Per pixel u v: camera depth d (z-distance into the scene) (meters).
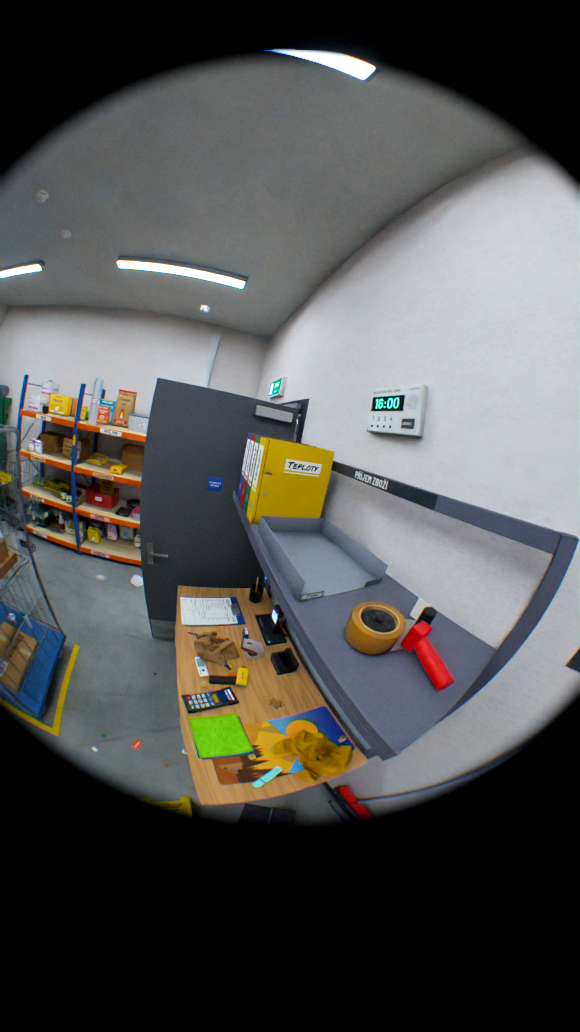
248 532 0.699
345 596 0.420
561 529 0.165
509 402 0.330
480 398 0.407
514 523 0.243
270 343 2.739
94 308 1.938
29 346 1.550
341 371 1.059
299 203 0.733
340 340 1.109
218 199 0.712
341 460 0.944
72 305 1.772
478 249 0.334
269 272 1.444
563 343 0.175
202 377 2.570
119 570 1.784
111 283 1.493
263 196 0.699
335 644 0.270
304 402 1.402
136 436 1.888
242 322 2.461
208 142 0.300
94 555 1.796
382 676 0.188
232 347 2.733
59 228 0.497
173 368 2.495
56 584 1.061
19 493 0.545
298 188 0.625
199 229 0.962
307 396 1.389
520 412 0.301
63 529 1.701
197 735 0.209
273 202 0.742
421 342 0.604
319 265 1.266
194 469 1.211
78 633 0.758
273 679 0.557
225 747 0.185
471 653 0.180
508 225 0.193
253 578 1.426
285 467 0.784
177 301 2.009
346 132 0.234
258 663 0.639
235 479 1.312
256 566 1.425
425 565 0.462
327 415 1.121
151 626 1.128
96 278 1.338
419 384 0.574
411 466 0.597
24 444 1.689
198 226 0.932
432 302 0.551
